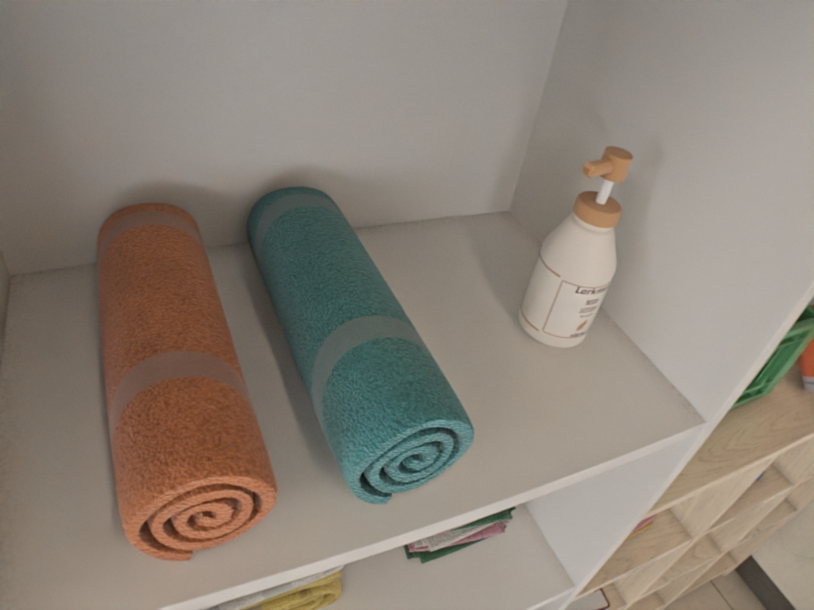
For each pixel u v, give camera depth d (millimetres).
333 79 553
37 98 454
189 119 521
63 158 495
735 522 1290
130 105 490
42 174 496
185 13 459
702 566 1399
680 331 540
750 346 472
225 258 608
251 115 544
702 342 518
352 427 377
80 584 342
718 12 440
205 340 400
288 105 552
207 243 617
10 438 411
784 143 413
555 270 520
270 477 348
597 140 597
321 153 602
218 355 396
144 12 446
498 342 569
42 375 459
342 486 426
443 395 394
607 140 584
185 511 331
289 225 515
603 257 506
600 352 579
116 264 449
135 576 352
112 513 381
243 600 597
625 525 652
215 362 388
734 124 449
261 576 366
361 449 367
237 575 364
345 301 444
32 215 516
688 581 1449
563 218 670
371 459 369
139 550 365
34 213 515
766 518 1429
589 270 507
